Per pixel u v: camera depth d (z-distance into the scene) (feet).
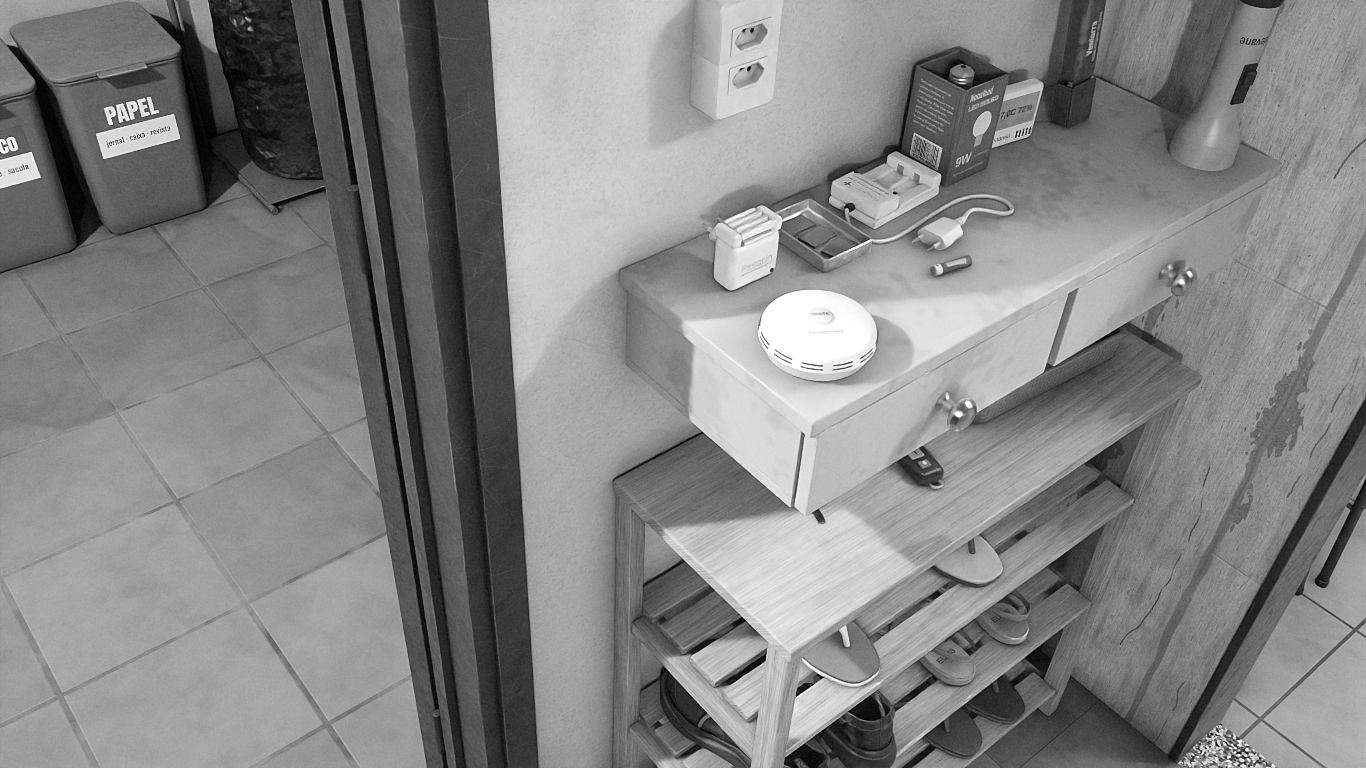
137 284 8.980
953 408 3.673
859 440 3.545
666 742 5.199
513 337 3.667
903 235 4.004
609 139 3.478
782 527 4.242
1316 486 5.050
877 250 3.942
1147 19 4.816
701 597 5.328
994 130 4.255
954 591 4.960
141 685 6.412
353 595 6.909
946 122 4.127
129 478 7.517
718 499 4.330
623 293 3.883
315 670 6.522
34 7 9.188
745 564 4.107
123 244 9.346
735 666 4.634
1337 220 4.541
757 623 3.940
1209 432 5.355
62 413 7.923
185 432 7.839
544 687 4.887
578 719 5.211
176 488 7.470
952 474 4.479
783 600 3.998
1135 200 4.239
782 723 4.160
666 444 4.506
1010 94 4.333
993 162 4.395
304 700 6.381
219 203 9.827
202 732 6.218
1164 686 6.189
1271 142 4.619
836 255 3.818
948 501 4.374
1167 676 6.144
